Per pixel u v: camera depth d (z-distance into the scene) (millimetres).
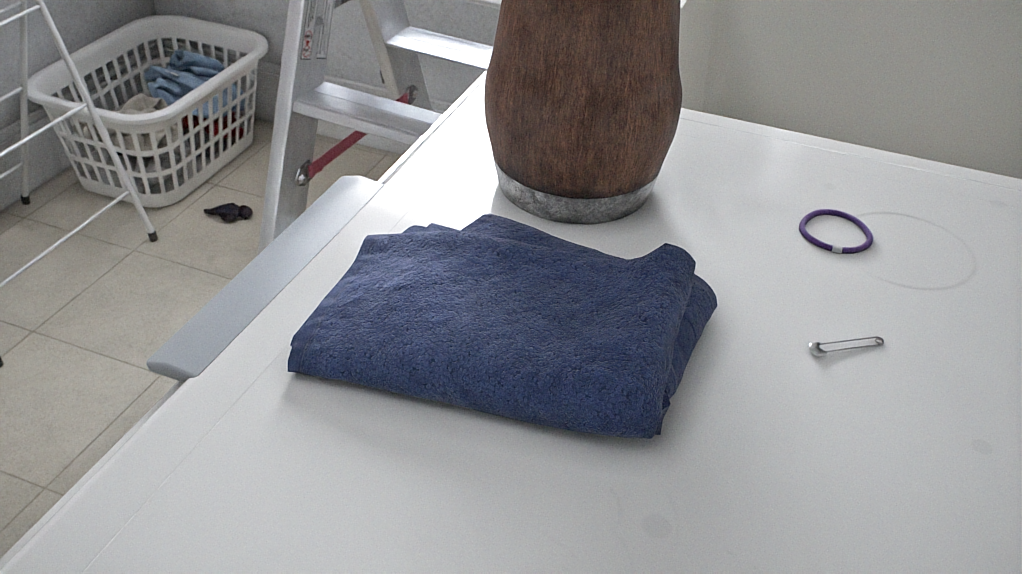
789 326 579
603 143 605
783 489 478
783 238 652
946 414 525
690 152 739
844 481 484
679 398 526
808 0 1328
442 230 626
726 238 649
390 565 434
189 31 2529
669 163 725
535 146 615
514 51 599
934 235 663
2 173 2252
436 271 553
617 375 484
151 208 2311
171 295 2056
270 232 1696
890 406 528
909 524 464
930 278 623
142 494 461
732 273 619
